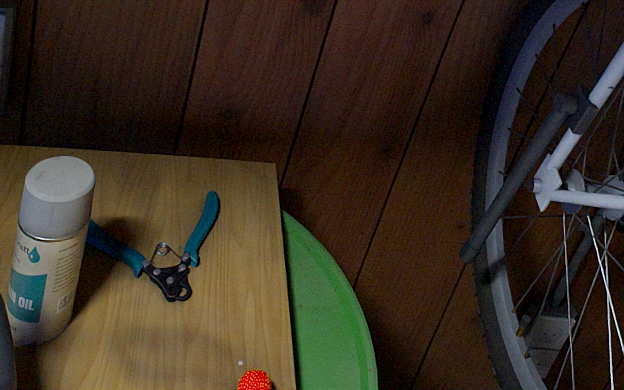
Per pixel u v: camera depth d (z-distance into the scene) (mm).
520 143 1355
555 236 1479
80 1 1101
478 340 1604
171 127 1234
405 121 1291
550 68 1274
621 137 1371
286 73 1210
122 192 1027
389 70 1233
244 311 921
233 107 1230
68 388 797
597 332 1637
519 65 1181
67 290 810
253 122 1250
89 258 929
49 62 1145
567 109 882
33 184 743
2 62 1096
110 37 1136
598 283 1561
